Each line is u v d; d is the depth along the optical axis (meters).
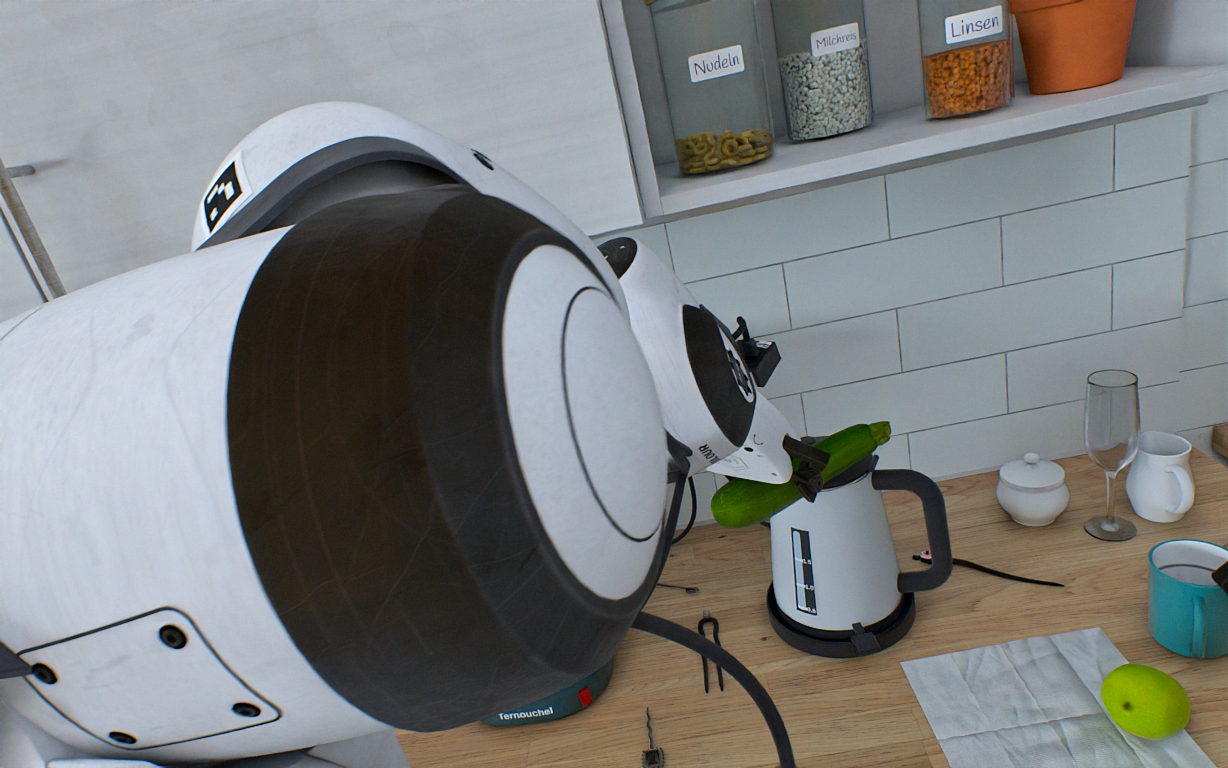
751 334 1.119
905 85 0.984
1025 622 0.896
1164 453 1.012
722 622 1.011
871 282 1.089
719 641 0.973
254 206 0.206
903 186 1.041
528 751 0.883
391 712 0.125
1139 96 0.723
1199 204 1.053
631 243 0.553
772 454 0.686
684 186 0.792
